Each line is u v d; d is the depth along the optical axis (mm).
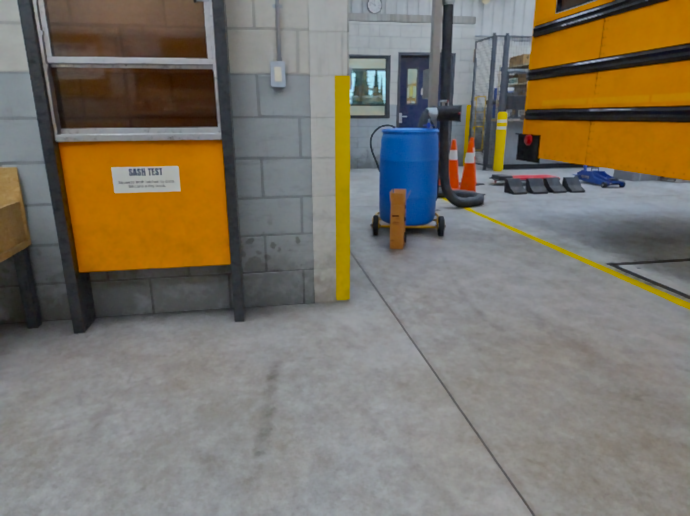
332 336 2323
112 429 1641
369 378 1951
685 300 2749
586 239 4099
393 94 9367
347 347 2212
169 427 1650
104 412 1735
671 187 6970
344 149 2525
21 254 2321
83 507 1314
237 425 1659
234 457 1503
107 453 1524
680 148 2900
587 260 3508
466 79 9526
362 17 8893
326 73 2412
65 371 2016
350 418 1694
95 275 2492
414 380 1934
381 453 1518
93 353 2168
